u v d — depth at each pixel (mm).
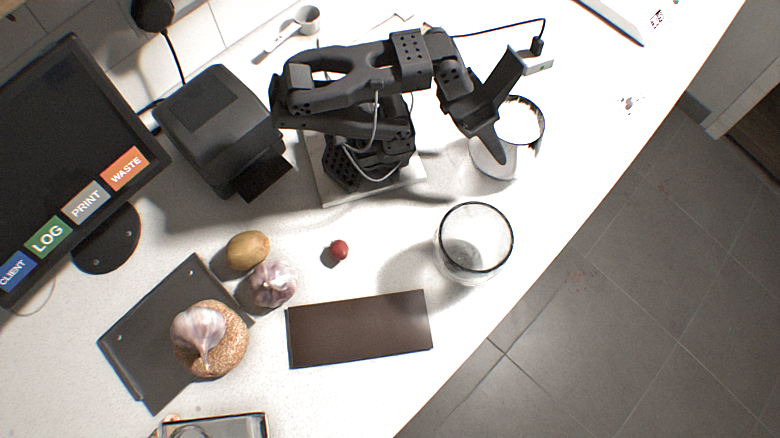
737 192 1654
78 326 504
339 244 532
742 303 1472
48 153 392
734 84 1521
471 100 460
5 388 467
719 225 1593
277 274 499
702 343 1416
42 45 435
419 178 582
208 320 452
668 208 1614
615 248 1546
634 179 1657
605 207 1607
